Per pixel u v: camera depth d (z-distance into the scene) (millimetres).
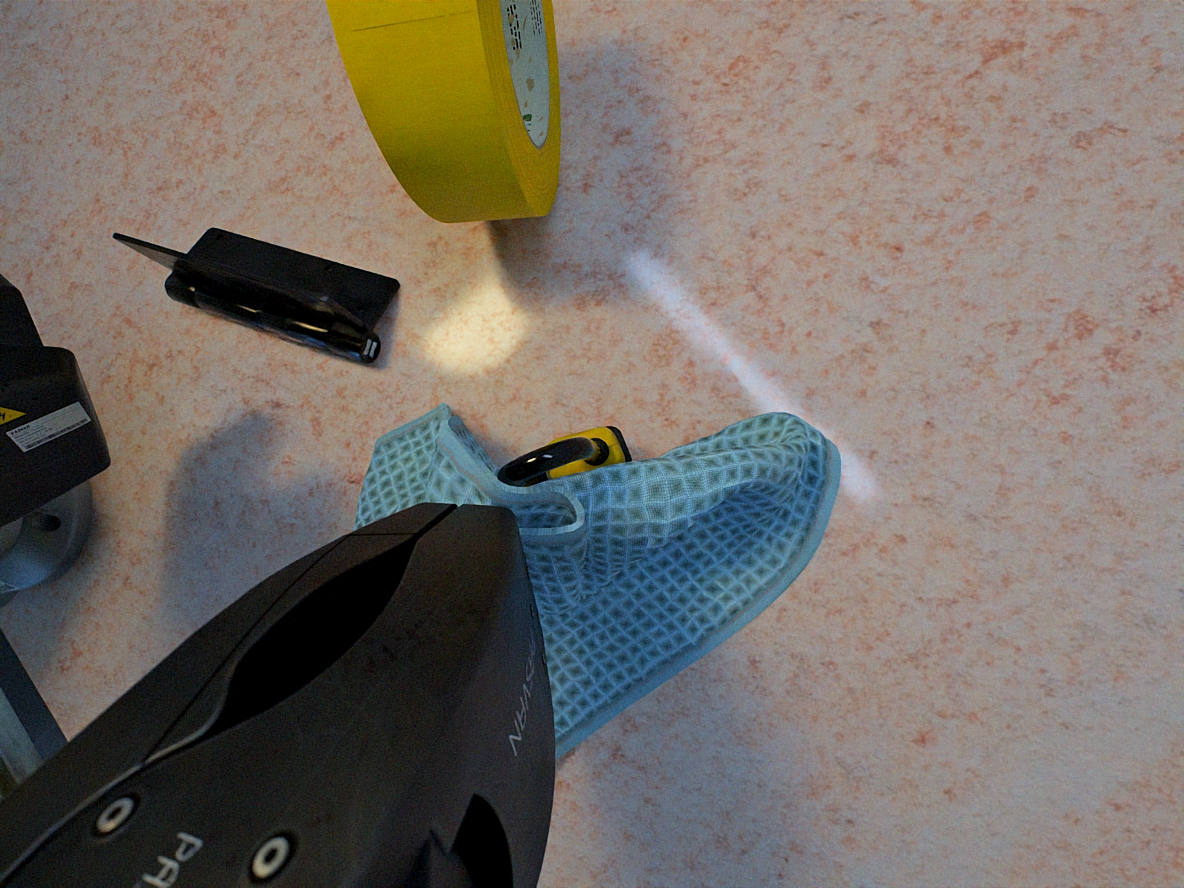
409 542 123
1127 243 206
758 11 239
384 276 269
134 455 301
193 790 67
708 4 244
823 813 220
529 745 109
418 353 267
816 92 233
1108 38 210
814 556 225
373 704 76
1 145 333
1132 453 203
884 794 215
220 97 300
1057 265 211
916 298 221
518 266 258
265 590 105
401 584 102
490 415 258
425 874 66
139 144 310
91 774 72
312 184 284
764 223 235
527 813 107
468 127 161
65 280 318
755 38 239
